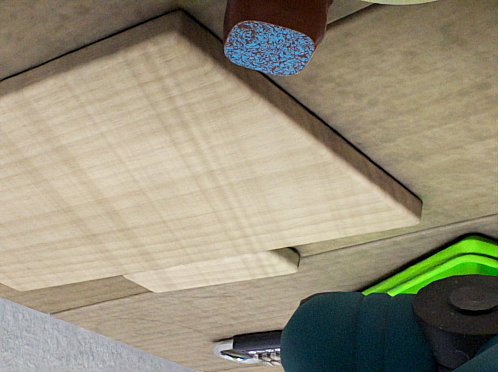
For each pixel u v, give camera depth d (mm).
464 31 282
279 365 659
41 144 366
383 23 284
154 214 413
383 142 350
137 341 655
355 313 110
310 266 477
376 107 329
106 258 474
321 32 269
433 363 105
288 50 272
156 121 336
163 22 292
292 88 325
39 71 330
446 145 346
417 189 381
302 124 329
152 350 672
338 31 291
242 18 262
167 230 428
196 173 370
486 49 289
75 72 315
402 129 340
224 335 611
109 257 472
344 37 294
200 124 333
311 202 379
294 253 454
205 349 649
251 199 384
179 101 320
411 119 332
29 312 666
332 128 346
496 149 343
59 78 320
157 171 373
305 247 455
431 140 344
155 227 427
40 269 505
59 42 320
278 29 263
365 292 479
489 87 307
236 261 451
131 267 481
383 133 344
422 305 108
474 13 274
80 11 301
